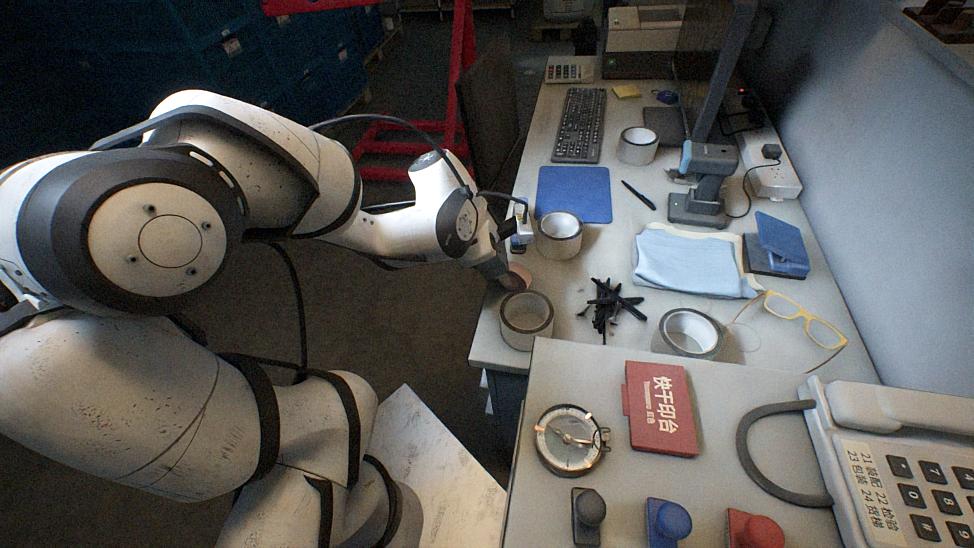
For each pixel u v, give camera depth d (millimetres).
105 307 221
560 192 1032
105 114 2330
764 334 718
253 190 328
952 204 564
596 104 1295
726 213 913
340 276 1944
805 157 942
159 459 288
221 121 293
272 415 361
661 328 676
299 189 357
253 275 2006
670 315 691
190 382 301
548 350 550
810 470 426
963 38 517
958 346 534
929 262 590
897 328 633
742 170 1027
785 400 476
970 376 514
